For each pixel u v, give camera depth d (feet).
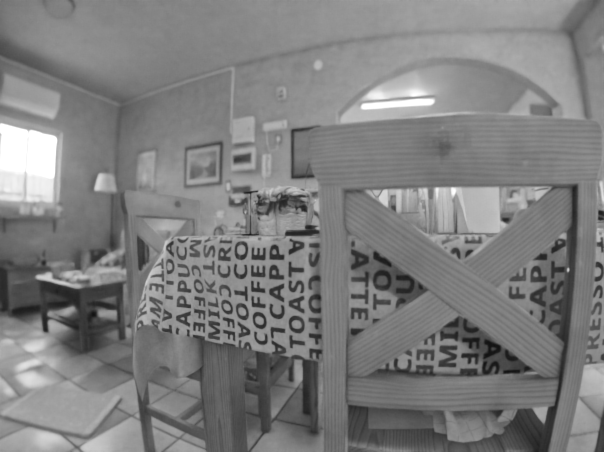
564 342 1.198
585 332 1.129
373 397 1.501
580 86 7.630
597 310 1.290
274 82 11.185
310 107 10.702
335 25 9.443
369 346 1.510
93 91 12.388
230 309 2.043
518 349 1.272
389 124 1.391
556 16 7.199
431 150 1.339
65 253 11.214
